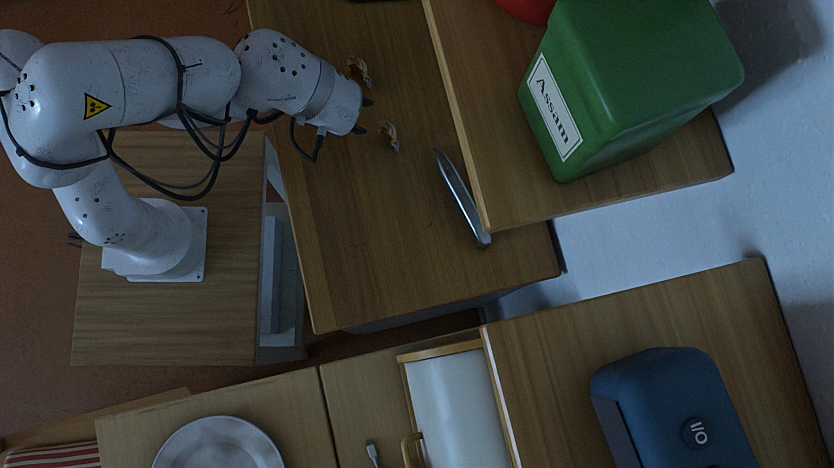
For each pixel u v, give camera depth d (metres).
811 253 0.352
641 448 0.312
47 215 1.671
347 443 0.871
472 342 0.758
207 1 1.806
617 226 0.622
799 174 0.347
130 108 0.535
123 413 0.872
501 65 0.416
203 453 0.858
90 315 0.979
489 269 0.813
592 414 0.373
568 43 0.303
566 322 0.384
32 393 1.579
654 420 0.308
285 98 0.671
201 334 0.977
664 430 0.307
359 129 0.754
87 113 0.507
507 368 0.377
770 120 0.361
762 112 0.367
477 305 1.391
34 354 1.598
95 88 0.503
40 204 1.676
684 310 0.387
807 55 0.321
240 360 0.971
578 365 0.379
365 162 0.838
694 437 0.304
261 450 0.851
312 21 0.876
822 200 0.334
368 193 0.829
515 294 1.174
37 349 1.601
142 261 0.919
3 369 1.589
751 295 0.390
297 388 0.884
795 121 0.341
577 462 0.368
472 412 0.756
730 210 0.423
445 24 0.421
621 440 0.331
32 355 1.598
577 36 0.297
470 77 0.414
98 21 1.785
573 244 0.771
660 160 0.406
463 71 0.415
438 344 0.901
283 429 0.873
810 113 0.328
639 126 0.299
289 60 0.653
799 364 0.385
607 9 0.300
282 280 1.503
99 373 1.594
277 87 0.655
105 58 0.512
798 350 0.383
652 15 0.300
